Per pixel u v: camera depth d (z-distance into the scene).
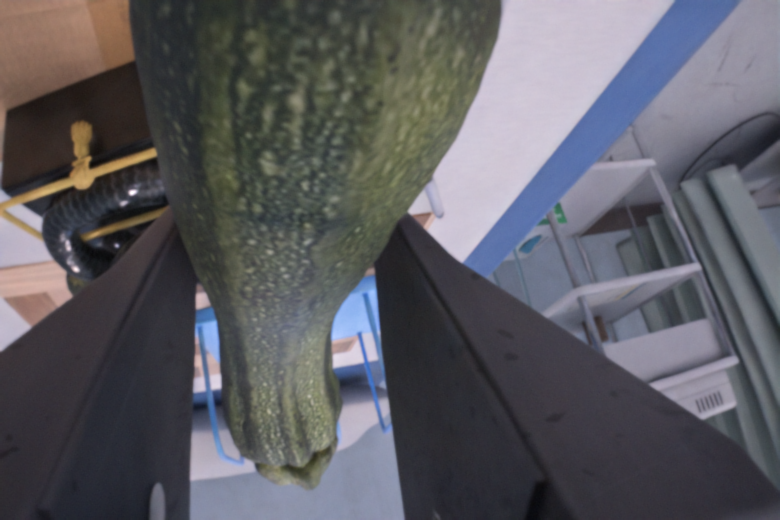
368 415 1.132
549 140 0.452
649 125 1.852
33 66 0.247
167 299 0.082
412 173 0.065
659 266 2.126
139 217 0.279
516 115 0.406
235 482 1.724
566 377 0.060
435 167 0.070
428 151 0.063
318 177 0.057
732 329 1.748
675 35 0.370
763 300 1.713
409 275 0.085
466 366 0.063
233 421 0.145
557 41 0.338
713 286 1.809
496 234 0.632
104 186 0.244
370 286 0.613
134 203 0.250
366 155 0.055
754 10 1.370
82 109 0.257
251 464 1.148
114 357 0.059
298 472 0.154
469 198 0.515
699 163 2.265
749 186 2.710
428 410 0.078
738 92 1.775
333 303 0.099
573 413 0.055
